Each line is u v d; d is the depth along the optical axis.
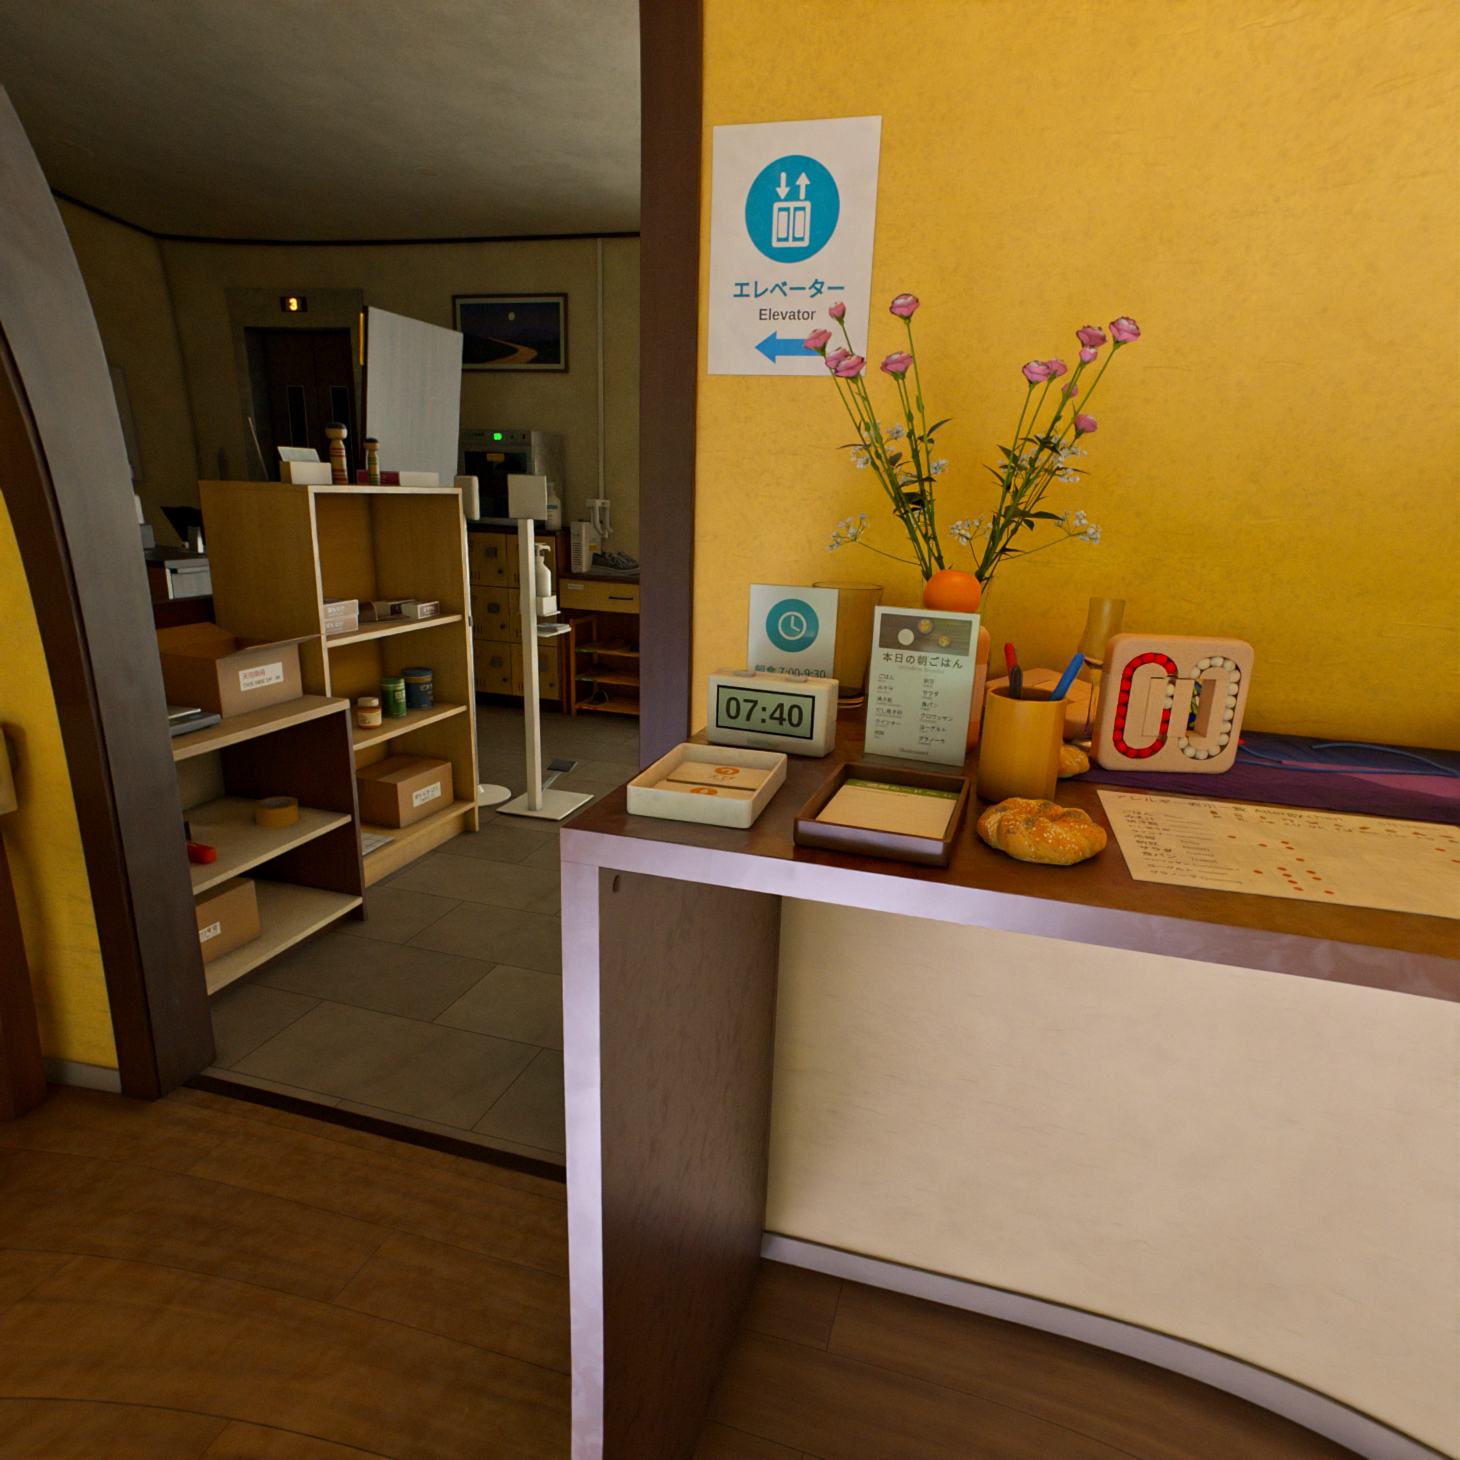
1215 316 1.032
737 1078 1.224
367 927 2.609
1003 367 1.105
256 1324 1.401
